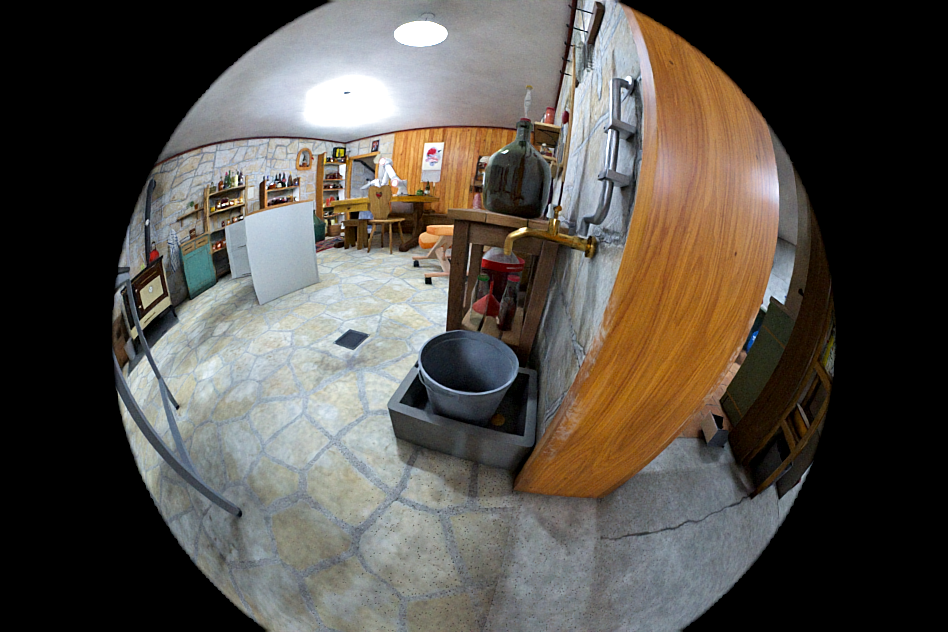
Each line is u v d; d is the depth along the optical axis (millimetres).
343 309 1388
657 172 155
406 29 357
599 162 386
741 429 534
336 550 325
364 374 929
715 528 244
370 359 1017
